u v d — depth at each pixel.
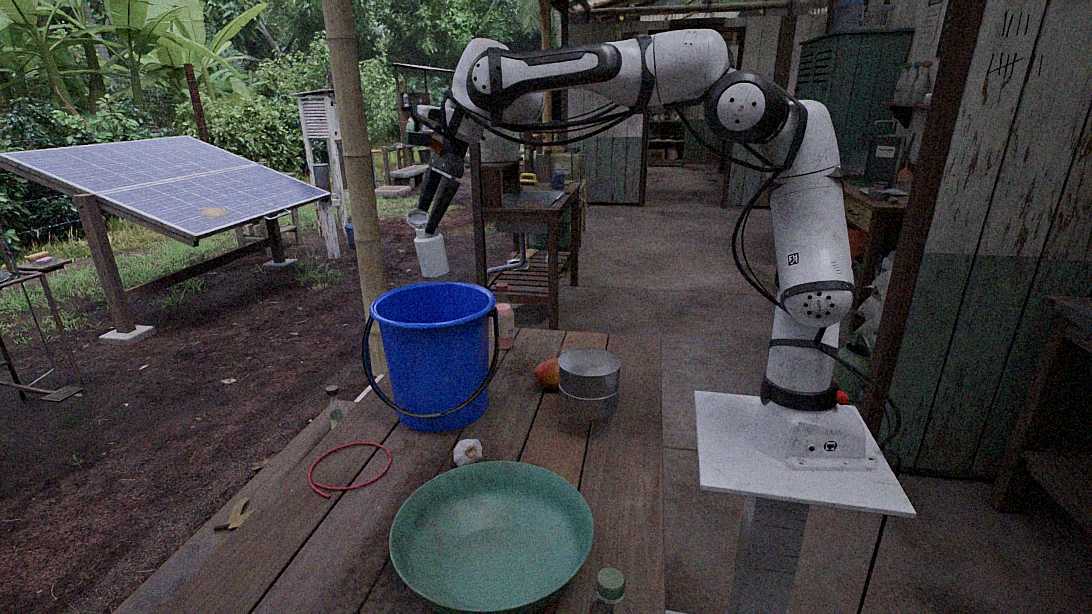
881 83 4.176
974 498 2.042
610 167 7.188
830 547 1.837
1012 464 1.904
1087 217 1.717
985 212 1.769
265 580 0.844
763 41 6.334
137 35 10.082
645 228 6.147
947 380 1.986
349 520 0.961
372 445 1.165
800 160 0.863
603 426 1.218
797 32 6.236
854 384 2.529
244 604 0.804
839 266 0.865
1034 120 1.655
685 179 9.468
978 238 1.801
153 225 3.265
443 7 35.894
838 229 0.883
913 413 2.055
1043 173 1.699
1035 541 1.846
